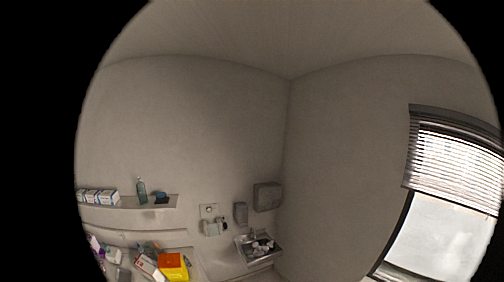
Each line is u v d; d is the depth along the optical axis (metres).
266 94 1.114
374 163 0.669
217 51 0.647
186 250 0.810
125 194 0.450
